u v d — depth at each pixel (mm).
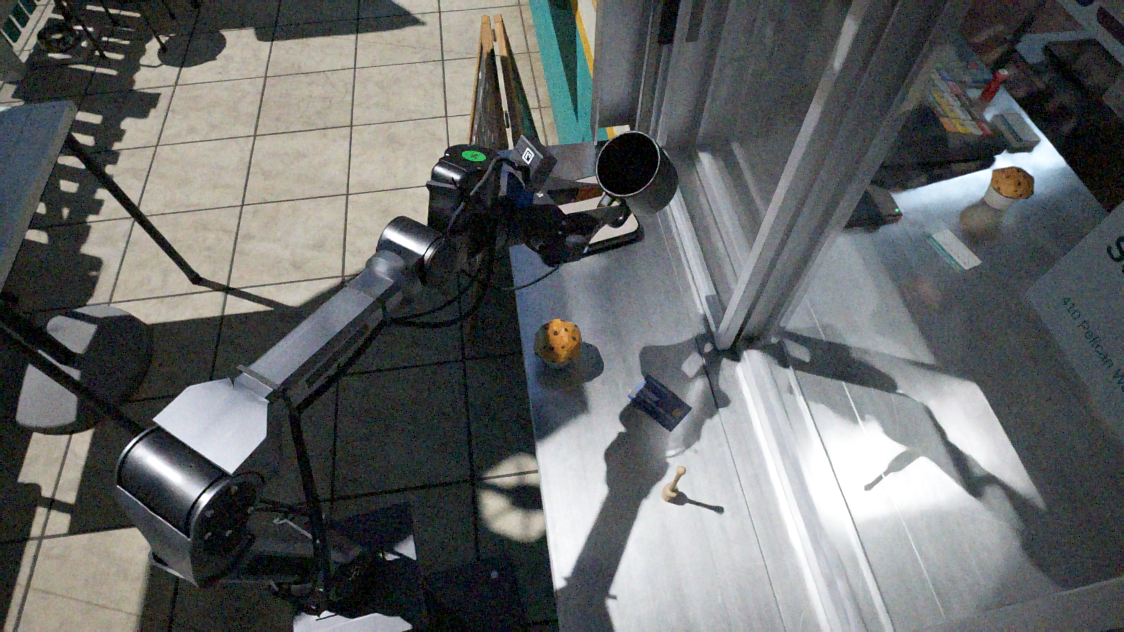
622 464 876
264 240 2296
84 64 2882
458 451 1854
